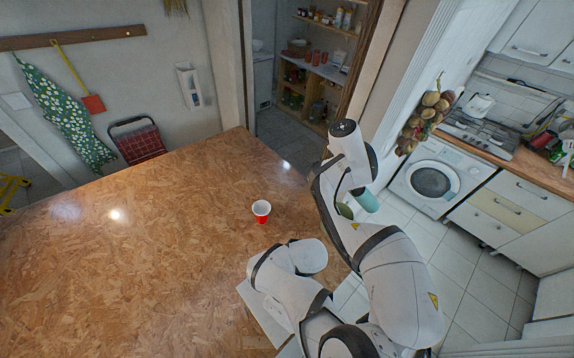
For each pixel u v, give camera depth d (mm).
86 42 1236
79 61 1262
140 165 1322
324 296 481
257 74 3011
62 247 955
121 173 1267
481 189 1842
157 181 1249
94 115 1465
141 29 1352
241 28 1414
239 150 1491
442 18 646
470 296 1817
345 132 513
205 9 1495
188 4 1454
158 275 910
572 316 1363
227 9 1306
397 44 686
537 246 1739
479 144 1713
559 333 1354
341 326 340
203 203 1172
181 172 1311
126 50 1377
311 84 2961
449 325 1658
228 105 1927
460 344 1581
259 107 3418
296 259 599
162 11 1383
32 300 815
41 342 737
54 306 808
